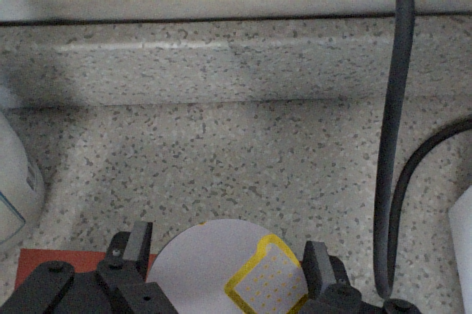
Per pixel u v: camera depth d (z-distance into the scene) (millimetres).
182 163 419
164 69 393
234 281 249
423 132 432
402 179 412
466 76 419
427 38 378
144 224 262
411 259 399
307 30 376
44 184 411
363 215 409
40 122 427
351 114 435
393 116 250
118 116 430
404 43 235
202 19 384
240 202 410
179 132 427
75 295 217
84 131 425
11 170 345
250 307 249
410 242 403
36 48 368
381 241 302
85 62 382
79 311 219
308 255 262
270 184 415
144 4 369
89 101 425
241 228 252
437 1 379
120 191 411
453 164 424
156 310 193
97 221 403
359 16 389
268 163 420
